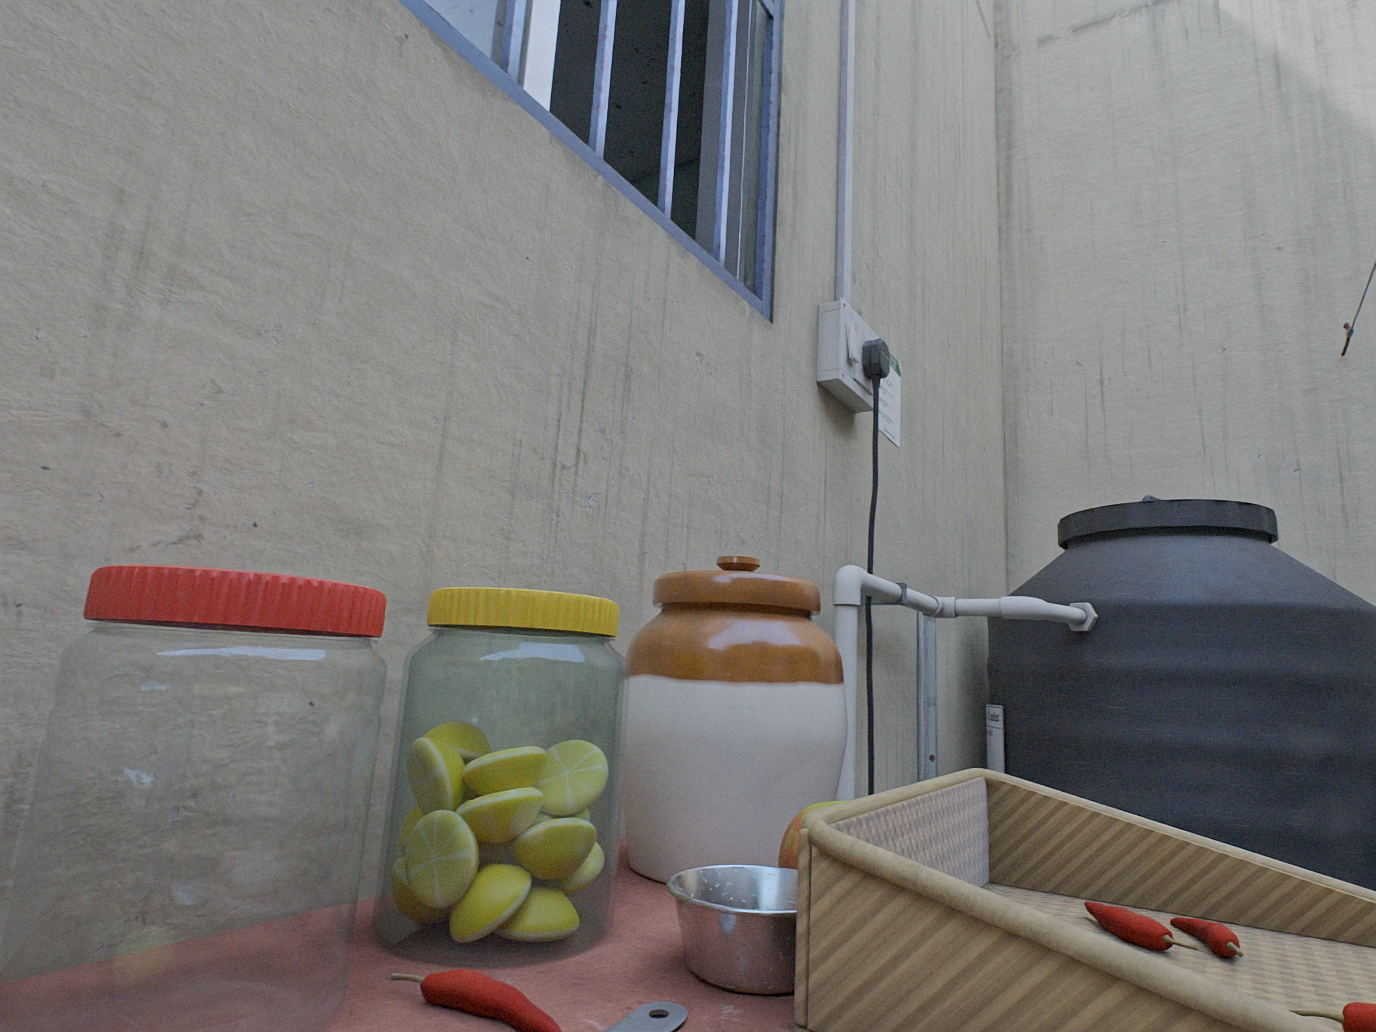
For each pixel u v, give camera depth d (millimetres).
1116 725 1272
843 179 1182
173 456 392
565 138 664
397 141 516
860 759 1125
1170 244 2011
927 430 1511
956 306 1768
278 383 439
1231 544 1371
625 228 722
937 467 1553
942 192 1722
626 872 547
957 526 1653
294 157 455
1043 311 2142
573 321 654
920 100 1614
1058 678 1357
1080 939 258
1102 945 255
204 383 406
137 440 379
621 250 716
